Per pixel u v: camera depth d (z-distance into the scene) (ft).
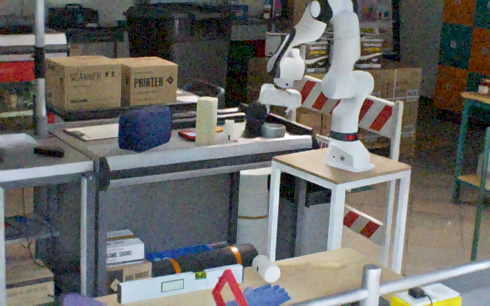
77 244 13.975
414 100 23.474
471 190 21.088
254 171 15.821
